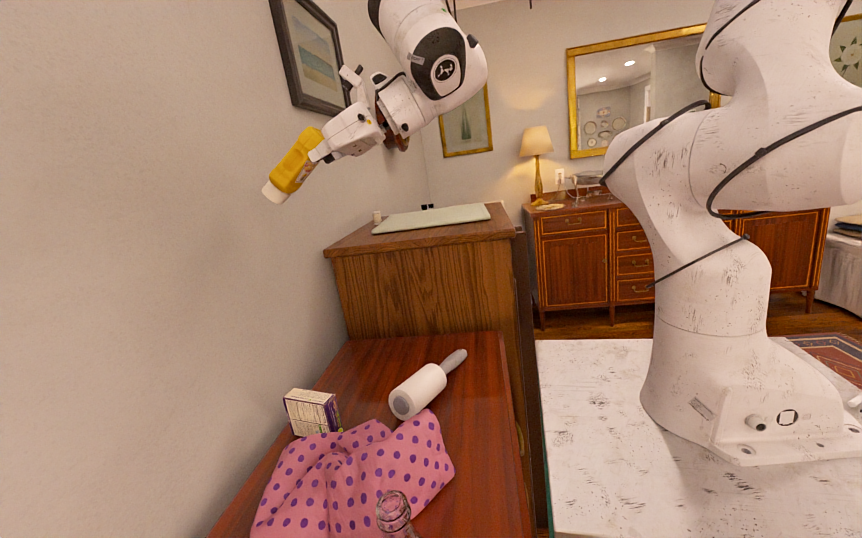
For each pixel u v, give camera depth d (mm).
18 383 312
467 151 2766
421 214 1162
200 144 546
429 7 461
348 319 918
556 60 2541
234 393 562
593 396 525
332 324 927
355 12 1411
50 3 367
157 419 433
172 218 484
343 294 899
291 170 579
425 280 862
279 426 666
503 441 498
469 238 814
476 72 548
